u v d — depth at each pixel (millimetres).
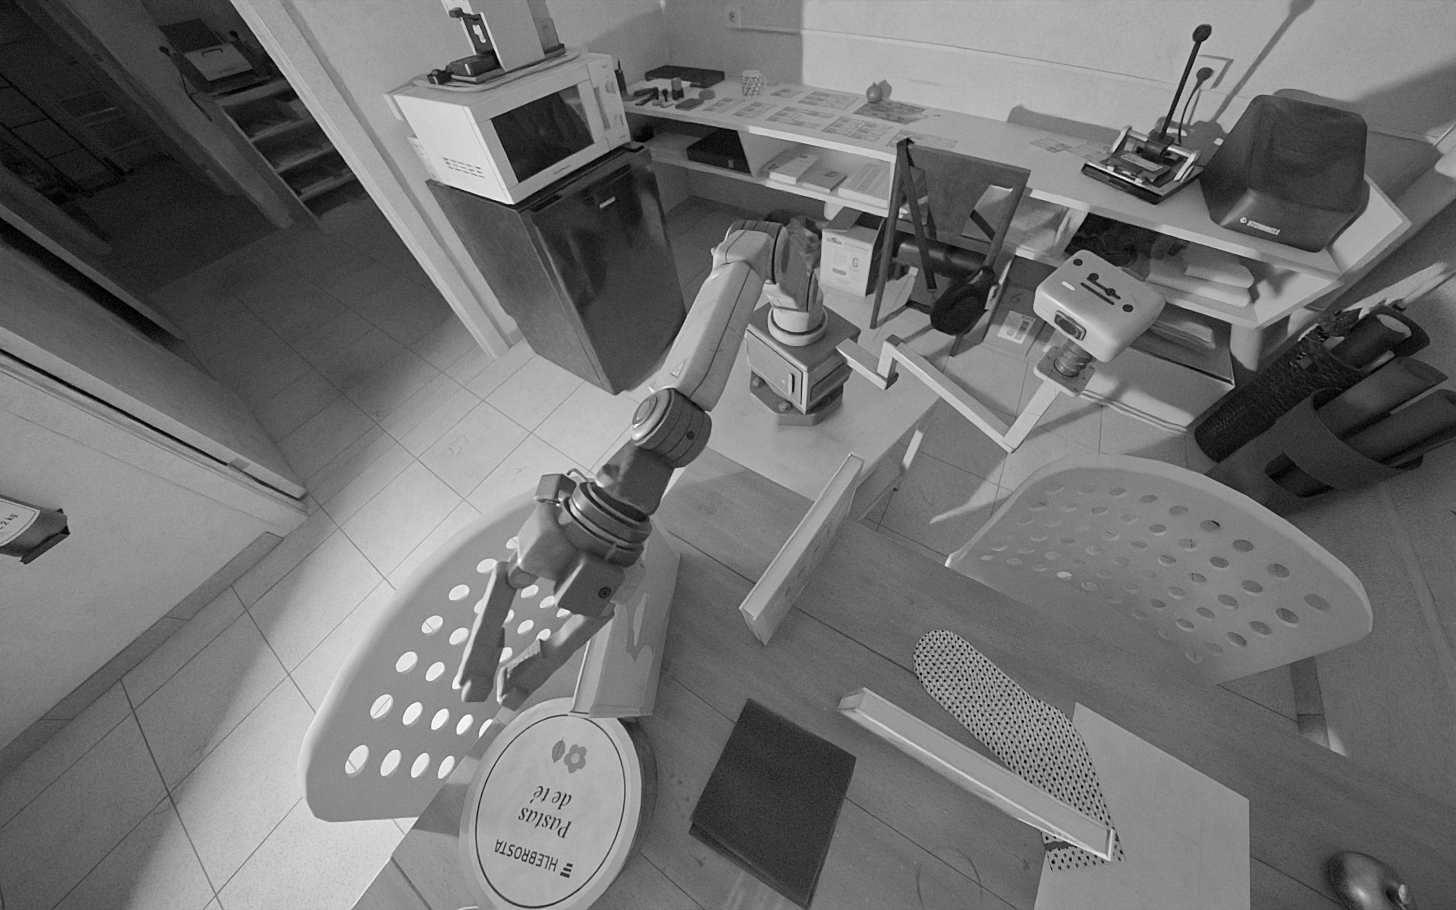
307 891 831
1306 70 1094
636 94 1731
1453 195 1021
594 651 379
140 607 1087
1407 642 851
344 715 423
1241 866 396
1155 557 659
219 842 874
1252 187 1023
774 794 455
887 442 971
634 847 396
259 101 2497
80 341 1036
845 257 2028
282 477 1397
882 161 1929
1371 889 347
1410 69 986
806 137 1492
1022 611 579
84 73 3426
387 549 1356
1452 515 861
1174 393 1536
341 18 1052
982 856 417
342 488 1504
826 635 570
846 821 442
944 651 548
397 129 1270
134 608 1076
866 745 488
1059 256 1411
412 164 1345
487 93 987
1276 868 393
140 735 1000
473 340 2010
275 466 1429
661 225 1572
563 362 1768
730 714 511
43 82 3257
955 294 1545
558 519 281
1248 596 579
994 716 497
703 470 738
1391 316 1079
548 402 1759
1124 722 488
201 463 1125
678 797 457
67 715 1001
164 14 2048
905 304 2104
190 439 1150
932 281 1586
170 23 2078
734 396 1062
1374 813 413
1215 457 1503
